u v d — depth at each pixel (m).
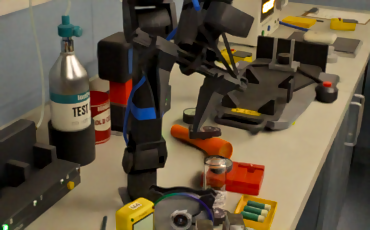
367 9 3.001
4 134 1.167
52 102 1.268
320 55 1.923
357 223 2.722
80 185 1.234
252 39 2.244
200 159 1.362
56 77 1.238
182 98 1.730
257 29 2.222
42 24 1.343
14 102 1.300
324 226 1.956
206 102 0.717
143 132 1.075
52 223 1.098
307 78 1.811
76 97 1.254
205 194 1.001
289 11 2.898
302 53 1.945
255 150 1.415
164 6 1.033
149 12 0.982
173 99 1.720
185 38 0.697
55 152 1.238
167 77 0.688
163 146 1.101
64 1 1.409
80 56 1.520
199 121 0.706
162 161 1.125
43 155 1.234
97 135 1.410
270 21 2.374
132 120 1.094
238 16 0.649
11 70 1.268
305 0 3.114
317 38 2.263
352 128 2.352
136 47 1.041
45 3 1.342
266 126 1.506
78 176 1.228
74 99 1.254
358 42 2.305
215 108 1.560
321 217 1.887
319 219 1.892
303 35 2.289
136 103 1.053
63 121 1.271
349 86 1.872
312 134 1.513
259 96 1.652
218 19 0.645
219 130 1.382
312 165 1.350
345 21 2.566
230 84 0.715
